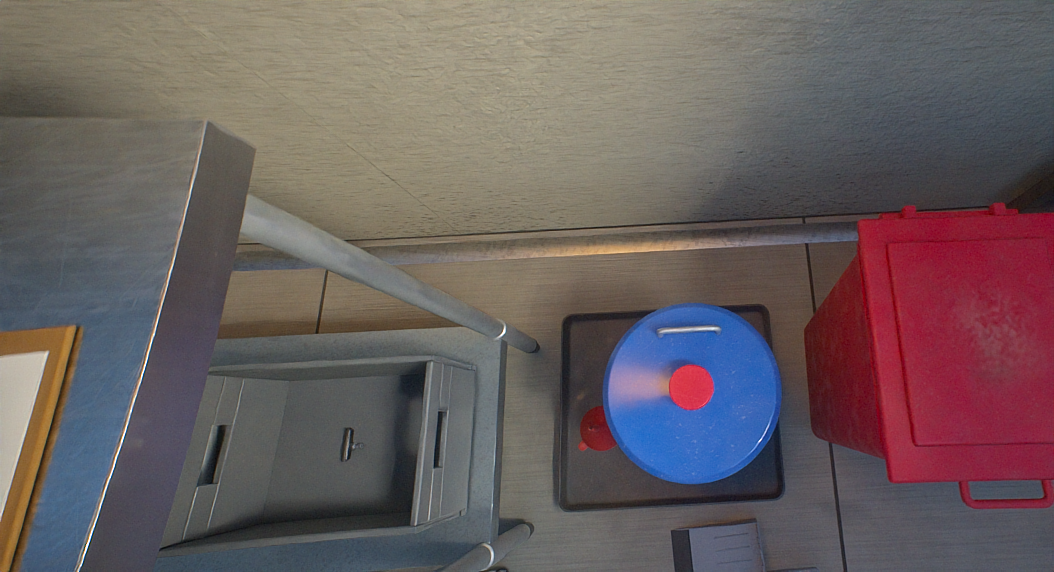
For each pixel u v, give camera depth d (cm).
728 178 110.1
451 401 86.9
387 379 96.5
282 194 107.3
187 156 38.4
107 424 33.2
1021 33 73.1
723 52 72.7
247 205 44.5
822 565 109.6
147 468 34.2
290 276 129.1
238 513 85.9
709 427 74.2
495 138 90.5
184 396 36.4
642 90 79.9
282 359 98.9
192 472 79.2
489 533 89.9
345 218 119.5
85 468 32.5
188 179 37.9
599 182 108.7
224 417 84.1
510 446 117.1
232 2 62.4
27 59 71.6
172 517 76.6
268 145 90.2
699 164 103.5
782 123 90.9
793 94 82.9
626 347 77.9
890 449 61.2
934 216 72.0
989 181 118.7
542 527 112.2
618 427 74.6
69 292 35.6
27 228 36.9
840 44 72.5
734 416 74.7
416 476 76.6
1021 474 60.3
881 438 63.2
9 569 31.0
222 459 84.0
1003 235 68.8
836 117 89.9
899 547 110.5
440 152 94.1
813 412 113.8
